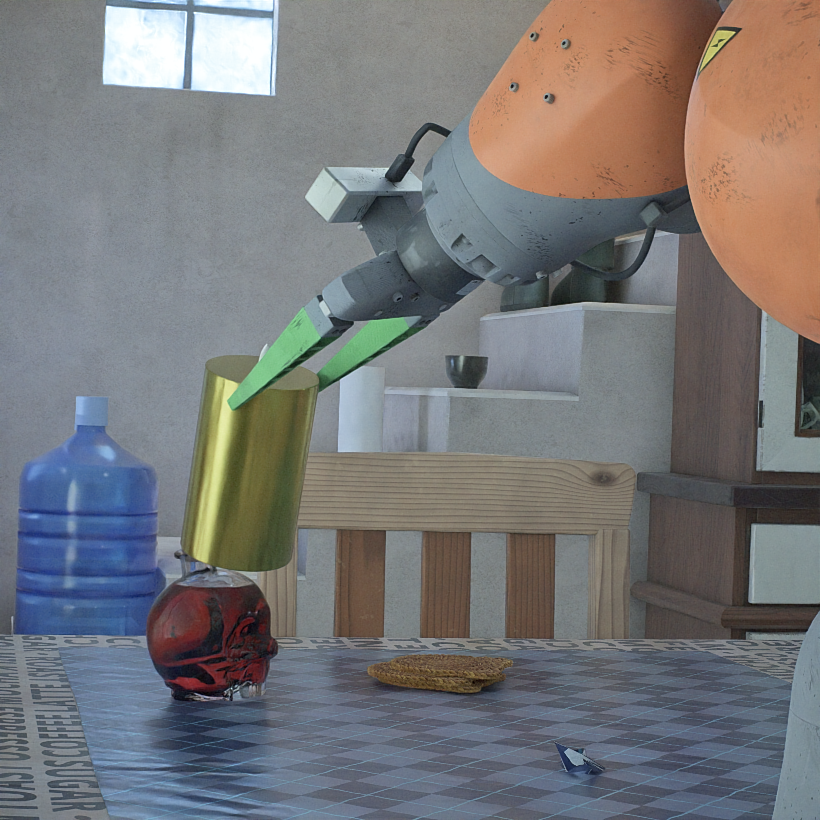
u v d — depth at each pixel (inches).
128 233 168.87
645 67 39.13
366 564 81.20
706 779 51.08
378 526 81.03
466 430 144.70
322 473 80.73
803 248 24.52
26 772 48.79
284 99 171.80
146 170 169.14
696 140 25.74
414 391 155.09
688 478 137.39
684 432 144.95
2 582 166.86
